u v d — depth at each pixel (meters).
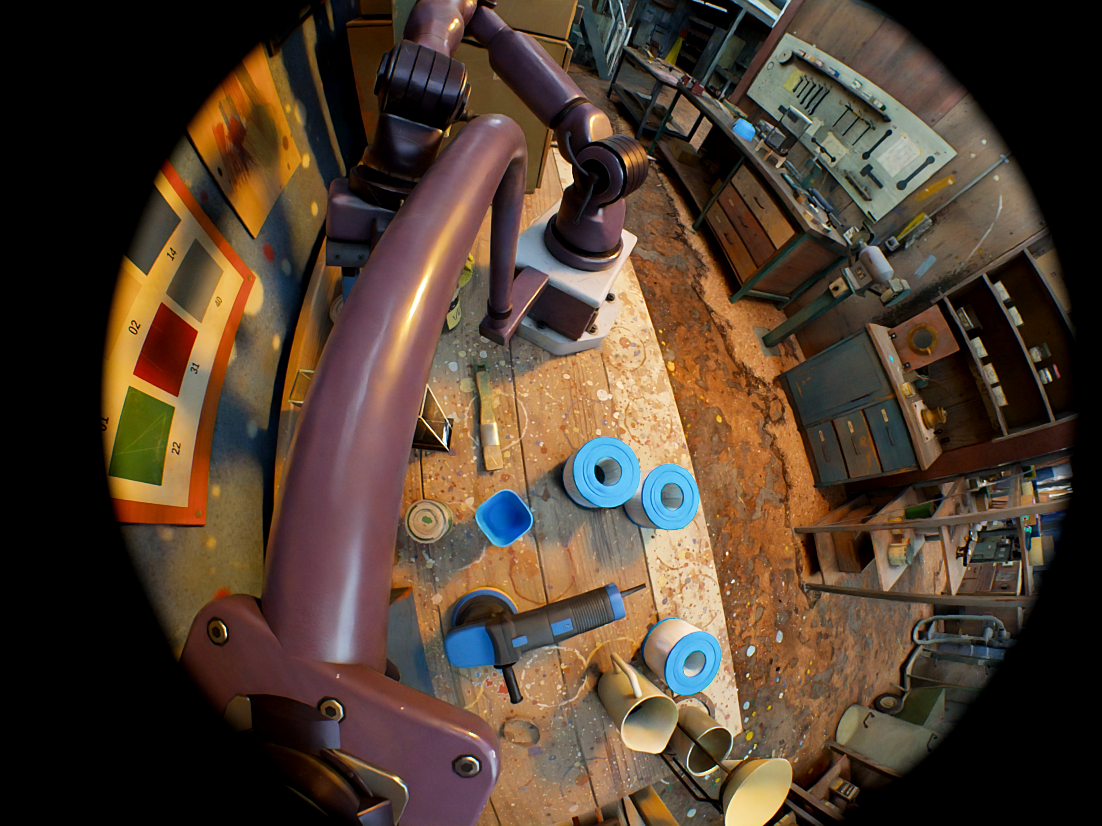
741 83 2.133
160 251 0.126
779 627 1.377
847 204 1.657
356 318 0.052
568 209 0.364
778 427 1.887
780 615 1.407
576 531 0.470
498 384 0.518
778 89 1.815
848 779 0.896
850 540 1.423
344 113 0.429
